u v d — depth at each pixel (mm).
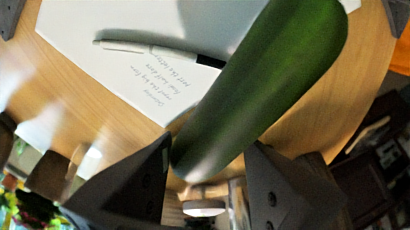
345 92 132
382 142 716
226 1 76
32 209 135
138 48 94
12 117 141
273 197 52
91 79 117
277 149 235
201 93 140
